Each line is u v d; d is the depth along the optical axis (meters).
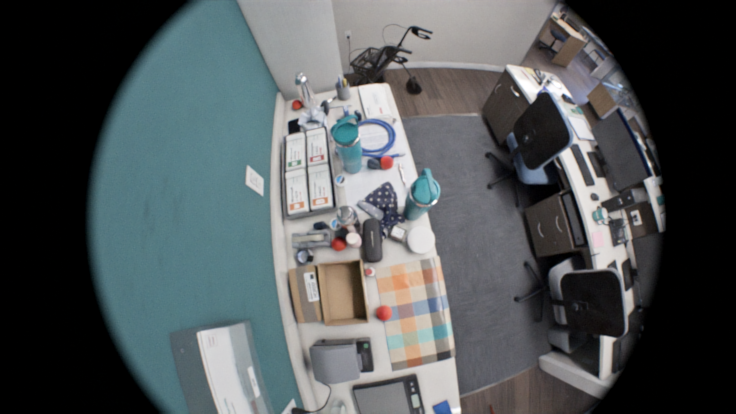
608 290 0.663
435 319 0.707
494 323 1.501
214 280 0.371
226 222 0.458
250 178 0.606
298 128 0.916
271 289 0.631
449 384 0.642
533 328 1.464
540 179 1.333
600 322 0.696
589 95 2.075
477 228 1.709
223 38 0.401
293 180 0.802
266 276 0.619
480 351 1.443
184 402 0.177
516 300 1.501
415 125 1.974
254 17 0.510
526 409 1.236
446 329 0.696
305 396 0.568
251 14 0.492
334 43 0.744
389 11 1.445
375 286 0.748
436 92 2.104
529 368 1.359
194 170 0.350
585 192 1.008
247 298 0.482
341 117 0.936
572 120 1.151
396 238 0.750
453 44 1.878
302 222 0.810
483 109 1.899
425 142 1.921
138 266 0.188
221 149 0.456
